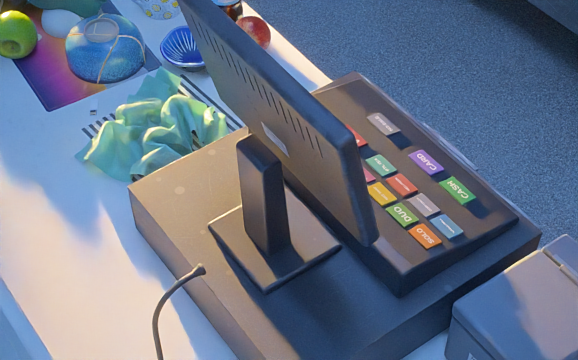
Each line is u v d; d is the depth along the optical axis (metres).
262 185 1.113
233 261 1.241
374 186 1.265
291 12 3.092
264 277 1.207
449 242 1.212
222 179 1.337
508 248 1.253
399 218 1.226
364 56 2.946
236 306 1.195
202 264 1.238
